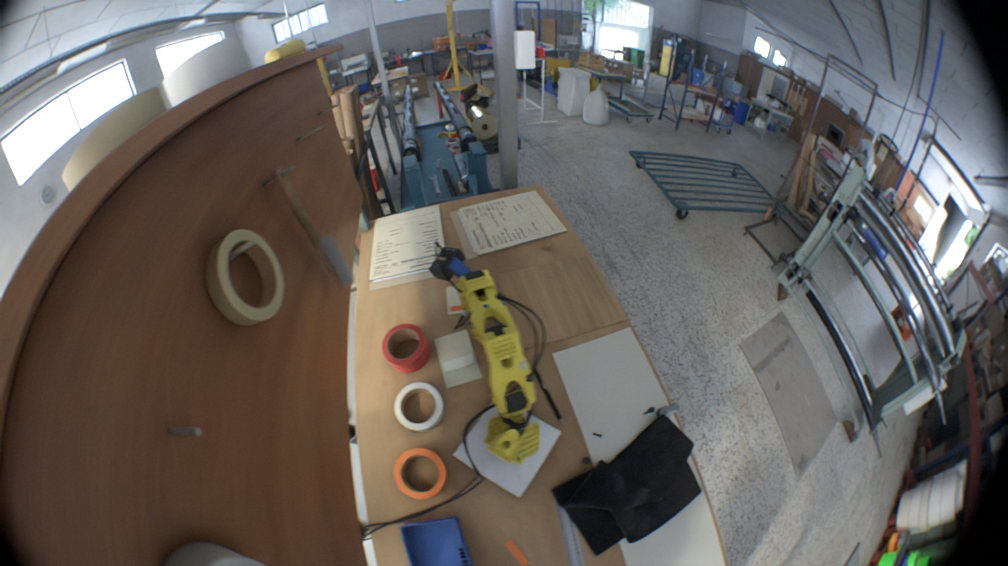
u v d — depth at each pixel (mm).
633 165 2829
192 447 114
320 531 215
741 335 1397
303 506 215
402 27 5848
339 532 248
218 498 112
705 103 3889
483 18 6117
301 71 432
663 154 2675
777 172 2958
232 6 2636
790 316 1379
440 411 522
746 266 1765
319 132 541
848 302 1239
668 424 449
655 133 3521
